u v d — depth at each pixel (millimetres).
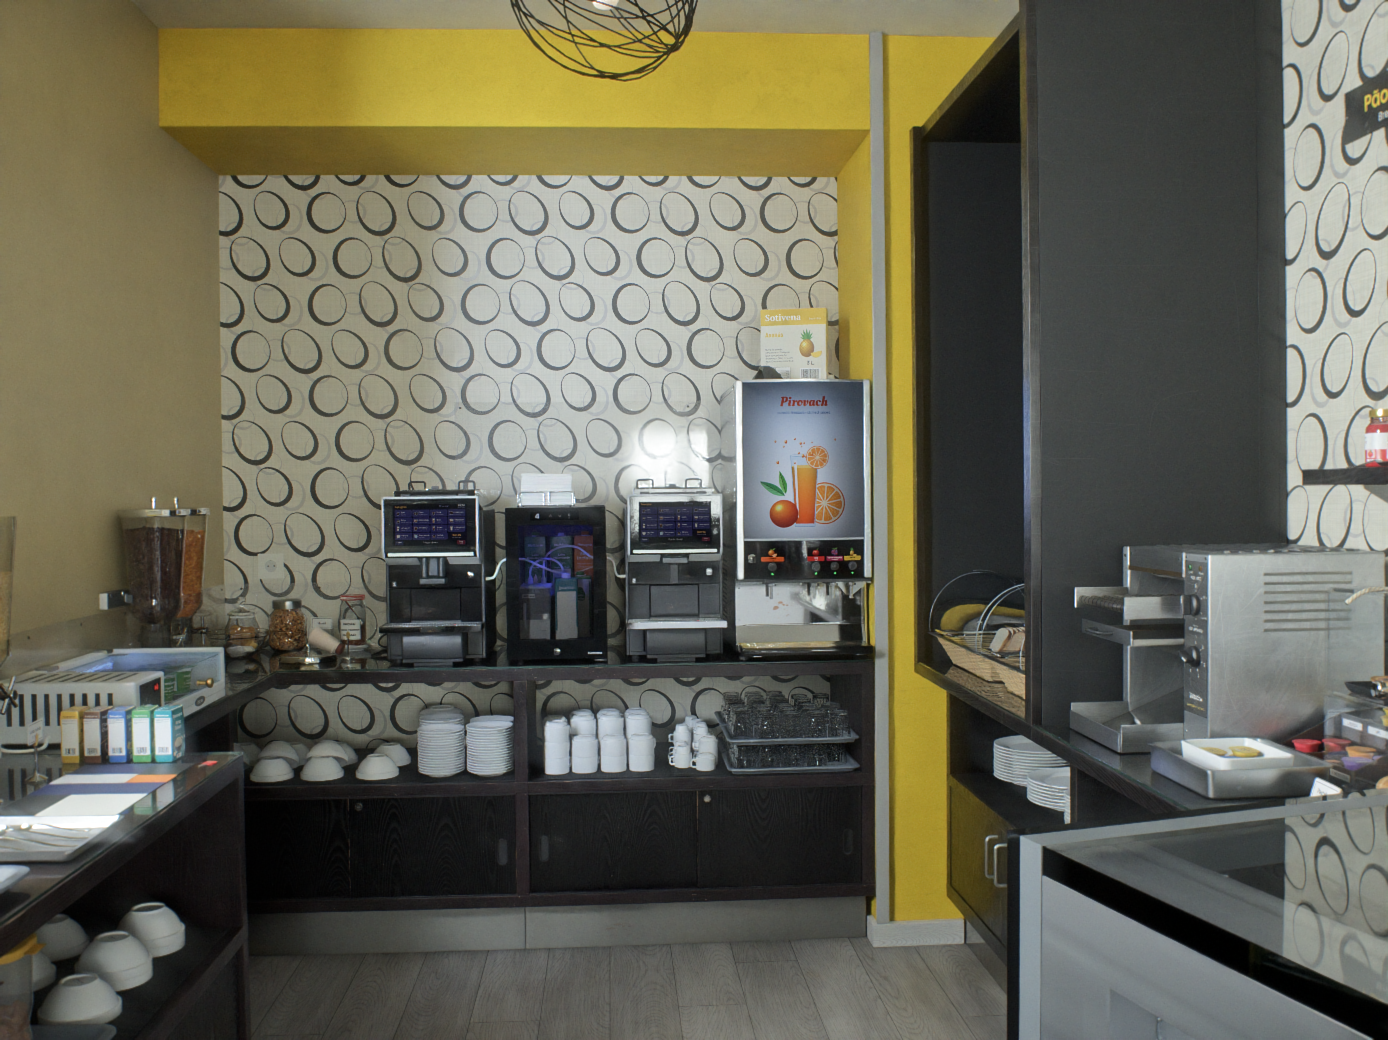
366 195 4486
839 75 3984
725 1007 3560
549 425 4549
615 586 4577
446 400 4521
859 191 4193
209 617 4306
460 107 3903
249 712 4495
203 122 3849
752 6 3751
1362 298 2625
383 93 3886
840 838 4064
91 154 3332
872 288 3985
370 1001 3616
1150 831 513
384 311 4499
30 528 2964
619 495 4572
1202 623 2472
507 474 4542
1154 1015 460
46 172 3059
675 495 4022
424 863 3972
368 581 4515
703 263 4575
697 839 4032
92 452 3333
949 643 3831
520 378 4538
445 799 3972
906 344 4017
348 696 4518
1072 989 476
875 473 3993
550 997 3642
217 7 3684
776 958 3935
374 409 4504
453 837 3977
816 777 4042
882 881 4022
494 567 4432
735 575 4070
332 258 4482
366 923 4000
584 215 4542
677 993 3665
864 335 4146
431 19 3819
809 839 4057
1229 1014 394
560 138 4055
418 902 3961
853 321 4329
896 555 4029
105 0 3421
